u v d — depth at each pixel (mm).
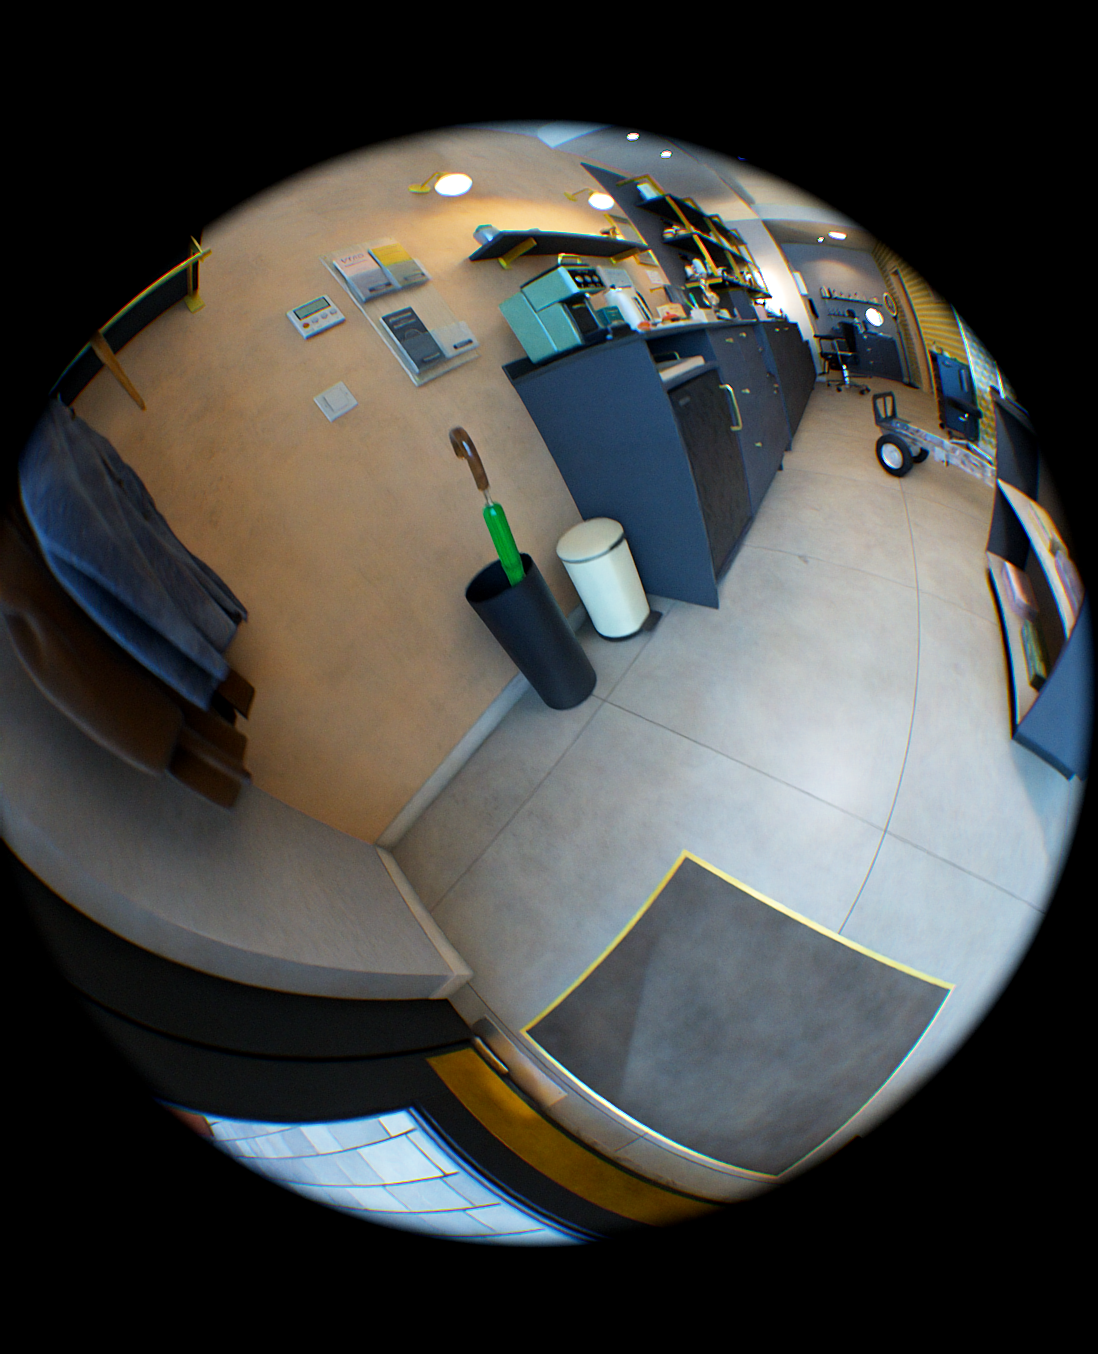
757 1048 325
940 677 527
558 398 798
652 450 776
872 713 632
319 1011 373
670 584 1171
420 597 923
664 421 675
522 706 1248
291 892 525
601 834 841
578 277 445
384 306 488
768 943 484
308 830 799
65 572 96
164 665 239
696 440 743
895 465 921
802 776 667
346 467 667
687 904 632
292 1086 165
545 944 711
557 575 1220
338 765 903
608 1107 349
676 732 916
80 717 149
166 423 303
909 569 735
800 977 392
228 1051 143
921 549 727
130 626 196
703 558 969
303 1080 193
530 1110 365
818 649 821
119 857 193
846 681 722
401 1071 349
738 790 738
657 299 1001
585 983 605
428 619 961
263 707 717
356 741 923
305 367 476
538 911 776
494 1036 572
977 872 212
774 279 1369
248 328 309
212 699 528
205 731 365
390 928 686
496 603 829
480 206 353
